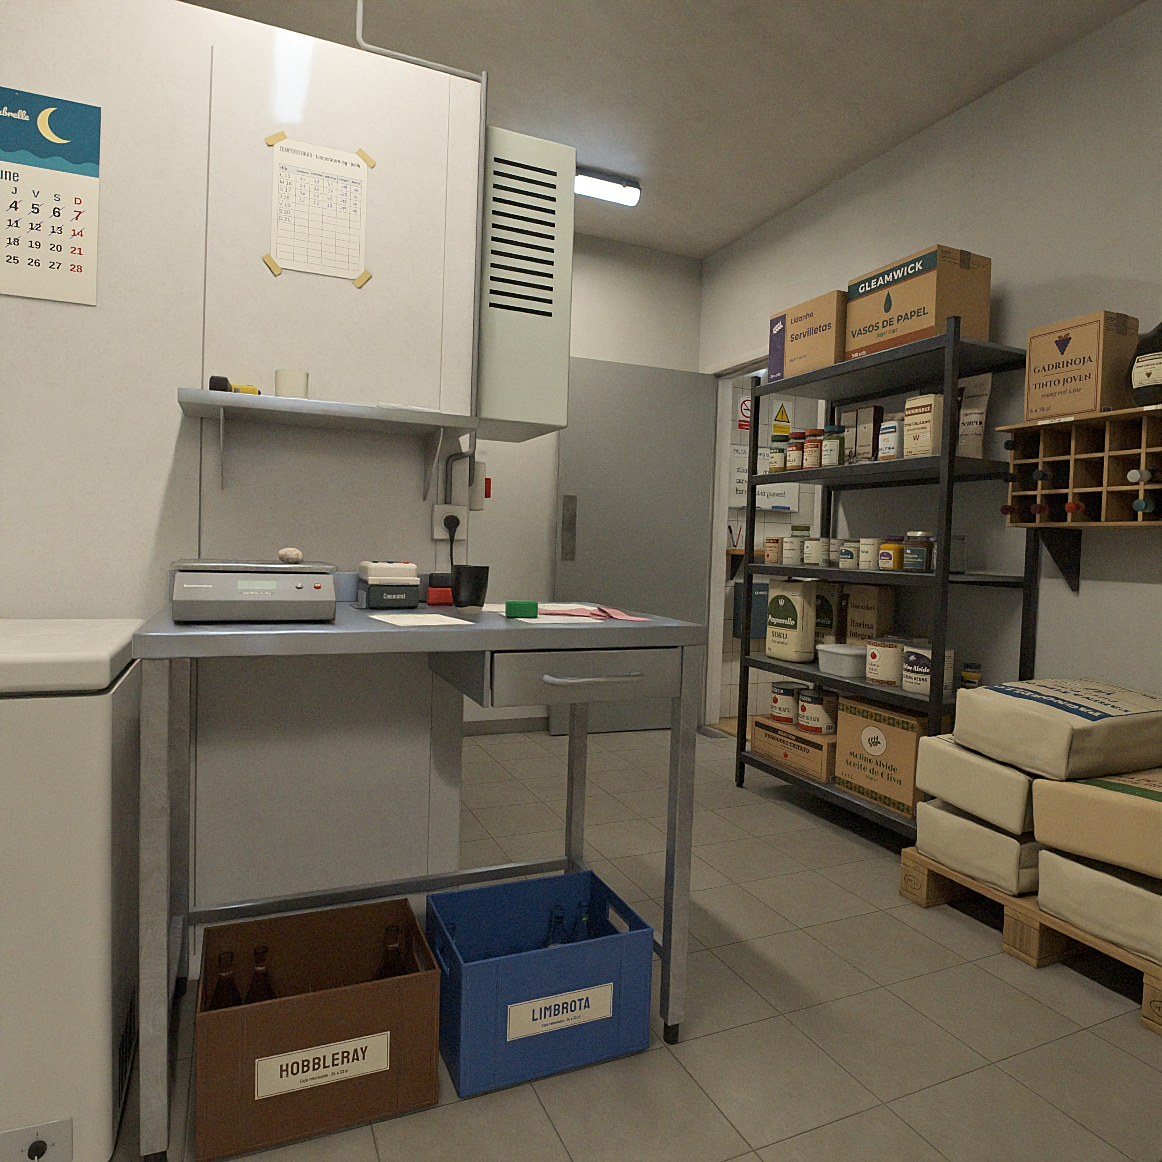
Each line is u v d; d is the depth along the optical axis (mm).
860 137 3122
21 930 1101
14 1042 1102
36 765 1101
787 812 3035
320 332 1797
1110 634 2356
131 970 1396
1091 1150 1313
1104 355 2173
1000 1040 1620
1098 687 2218
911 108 2900
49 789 1109
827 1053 1566
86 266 1598
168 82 1646
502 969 1420
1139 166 2291
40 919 1110
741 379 4677
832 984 1822
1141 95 2285
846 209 3441
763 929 2083
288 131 1749
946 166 2943
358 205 1817
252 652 1204
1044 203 2573
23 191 1547
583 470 4123
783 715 3188
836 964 1913
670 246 4346
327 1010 1294
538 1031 1455
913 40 2510
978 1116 1393
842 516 3439
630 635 1476
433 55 2685
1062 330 2280
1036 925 1913
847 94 2829
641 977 1544
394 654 1901
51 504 1595
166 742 1174
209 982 1486
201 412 1635
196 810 1733
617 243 4301
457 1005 1416
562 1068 1478
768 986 1807
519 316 2066
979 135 2808
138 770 1474
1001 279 2722
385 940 1623
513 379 2067
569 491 4100
